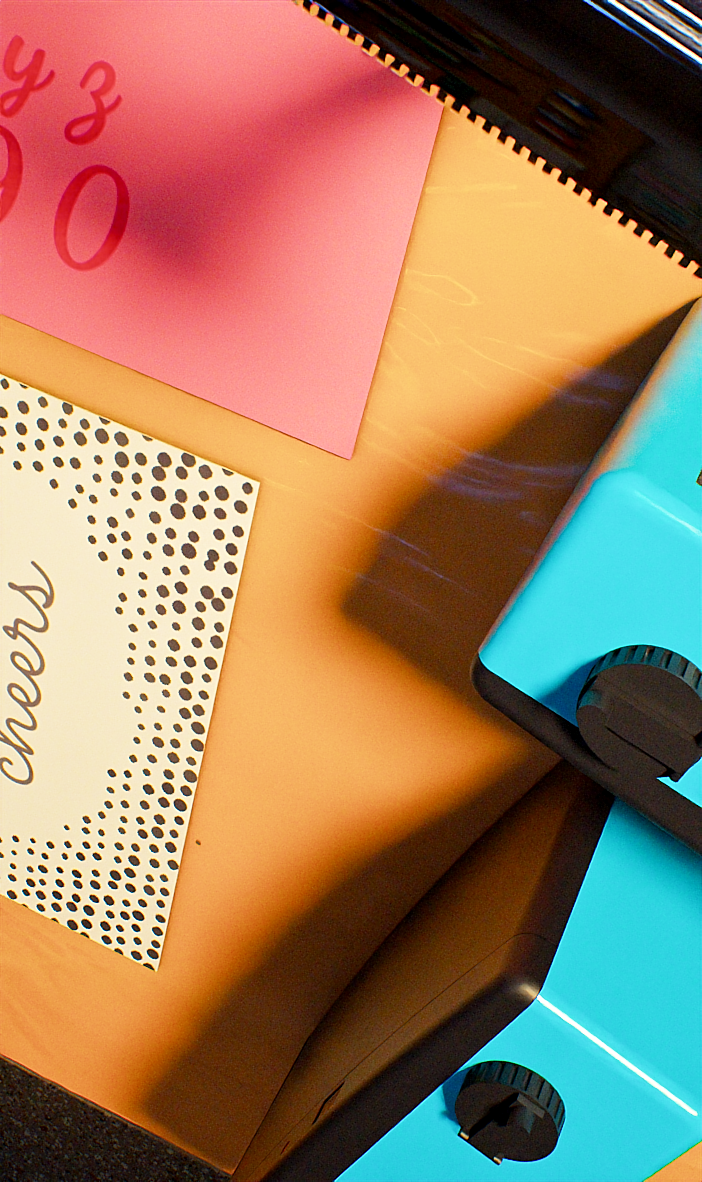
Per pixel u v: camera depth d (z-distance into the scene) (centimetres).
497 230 19.6
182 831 27.7
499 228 19.6
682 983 19.1
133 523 24.4
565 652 15.0
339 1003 27.1
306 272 20.9
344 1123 20.3
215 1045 30.9
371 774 25.3
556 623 14.9
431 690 23.9
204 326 22.0
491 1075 18.3
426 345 20.9
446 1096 19.2
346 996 26.8
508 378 20.6
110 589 25.4
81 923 30.3
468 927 20.9
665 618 14.4
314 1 8.0
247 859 27.6
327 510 22.9
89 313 22.7
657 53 7.0
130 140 20.9
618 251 19.1
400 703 24.3
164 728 26.6
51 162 21.6
